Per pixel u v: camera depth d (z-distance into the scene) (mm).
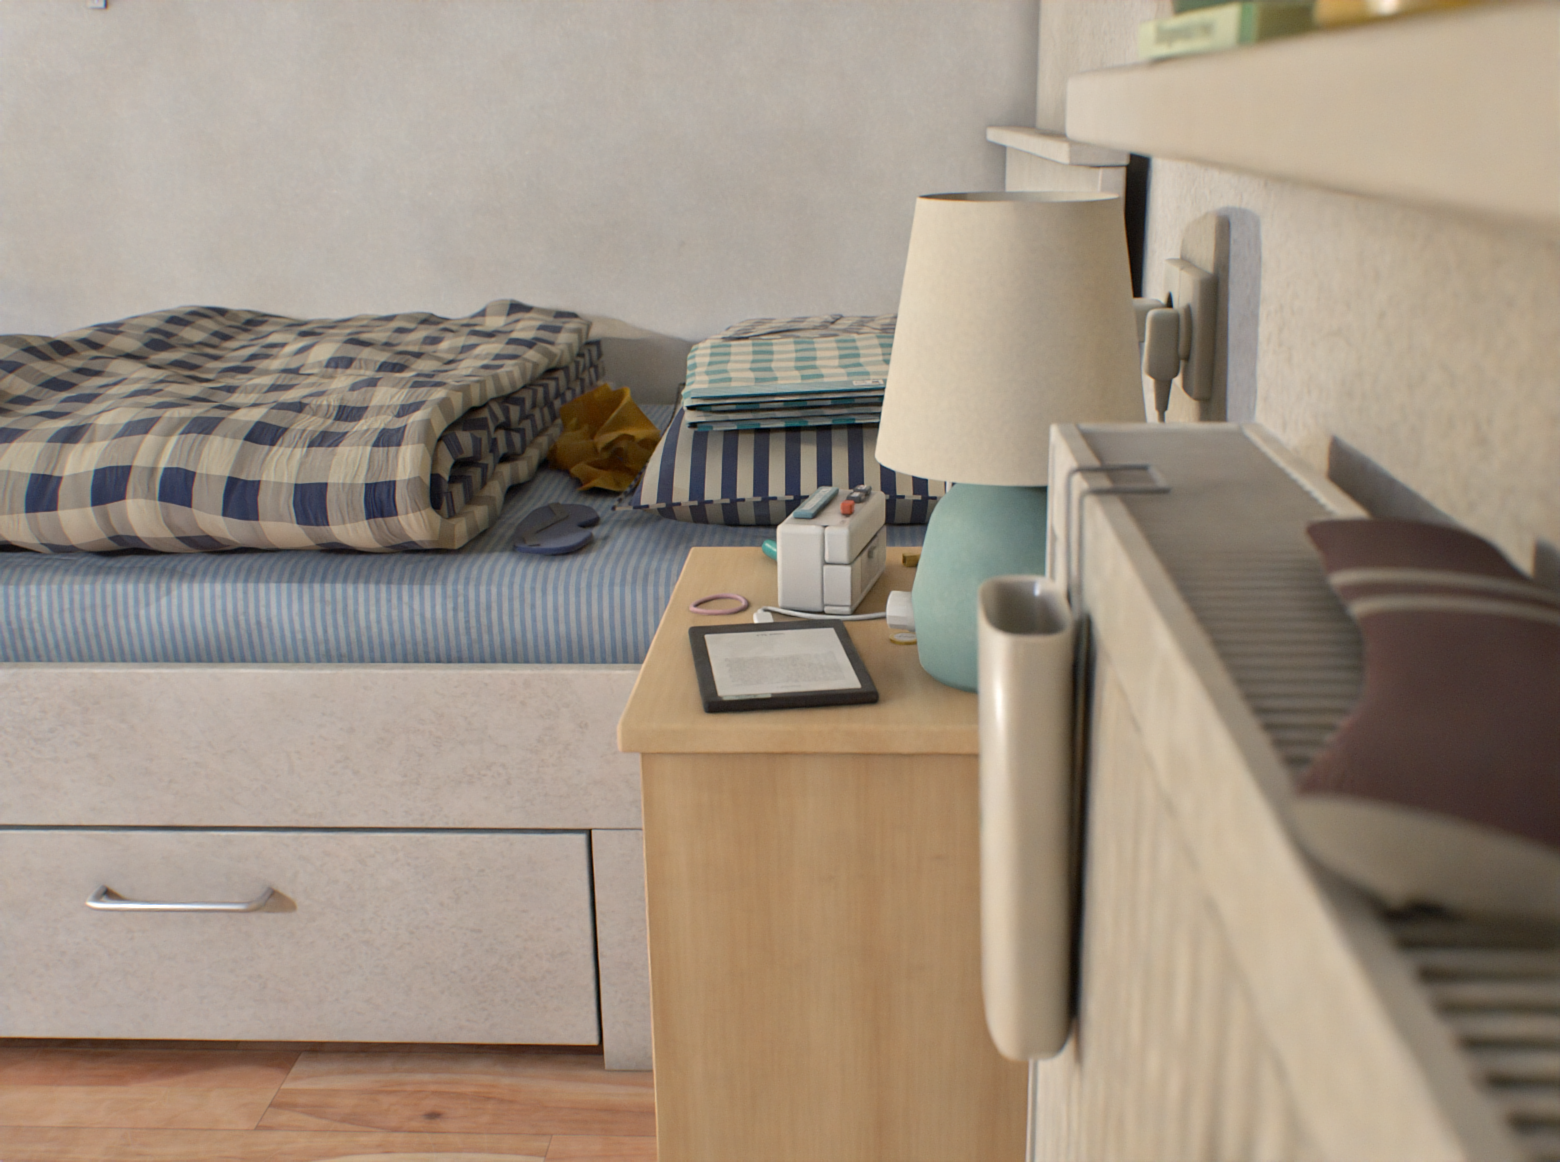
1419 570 489
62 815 1500
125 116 2274
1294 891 328
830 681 1025
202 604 1479
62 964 1546
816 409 1514
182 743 1473
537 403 1866
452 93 2246
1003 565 992
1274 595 512
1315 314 807
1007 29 2190
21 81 2266
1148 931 515
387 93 2250
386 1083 1541
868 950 1029
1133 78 665
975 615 999
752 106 2234
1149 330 1074
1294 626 481
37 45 2251
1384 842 310
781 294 2308
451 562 1494
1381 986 284
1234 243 990
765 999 1043
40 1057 1590
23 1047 1608
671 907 1026
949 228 941
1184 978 449
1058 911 663
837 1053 1052
